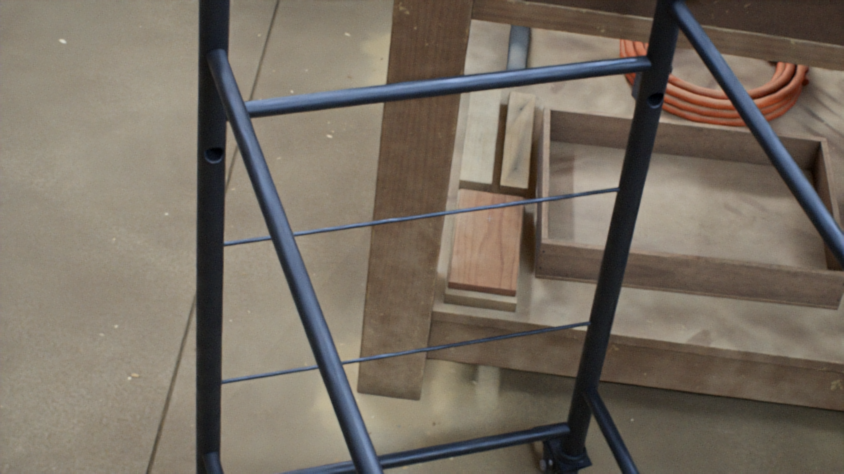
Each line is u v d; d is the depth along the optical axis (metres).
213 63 1.668
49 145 2.785
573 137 2.617
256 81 2.963
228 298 2.572
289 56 3.010
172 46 3.003
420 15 2.023
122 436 2.362
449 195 2.523
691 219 2.524
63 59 2.950
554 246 2.373
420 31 2.038
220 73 1.655
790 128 2.714
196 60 2.980
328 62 3.007
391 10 3.136
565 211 2.512
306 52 3.023
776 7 1.982
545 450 2.342
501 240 2.416
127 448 2.348
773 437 2.468
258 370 2.474
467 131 2.602
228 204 2.721
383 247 2.270
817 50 2.016
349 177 2.794
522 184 2.526
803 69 2.750
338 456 2.373
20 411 2.376
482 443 2.235
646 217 2.518
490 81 1.822
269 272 2.620
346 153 2.836
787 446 2.458
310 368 2.046
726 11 1.993
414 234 2.250
